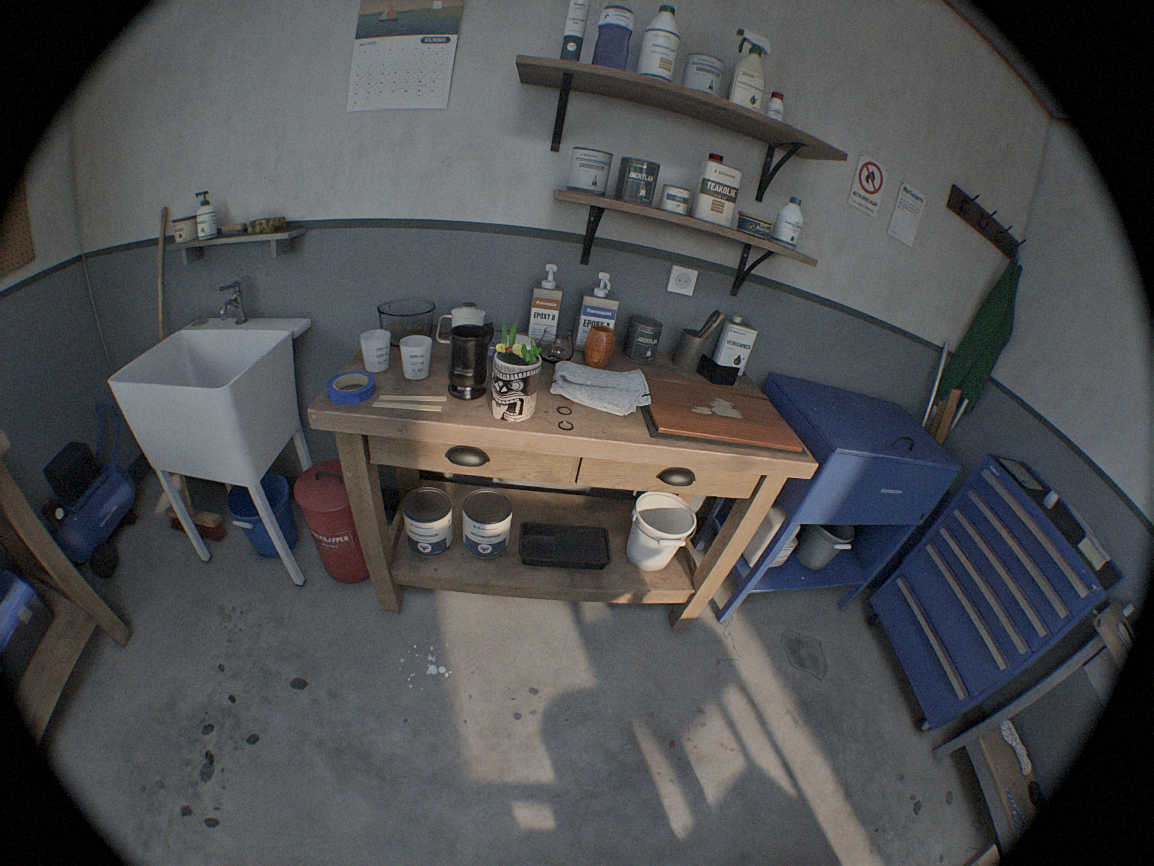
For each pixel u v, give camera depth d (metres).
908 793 0.807
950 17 0.476
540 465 0.946
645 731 1.088
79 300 0.888
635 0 0.668
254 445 0.959
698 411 0.980
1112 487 0.586
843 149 0.884
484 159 0.947
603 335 1.065
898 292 1.159
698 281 1.175
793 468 0.911
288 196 0.935
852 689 1.209
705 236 1.091
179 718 0.746
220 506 1.471
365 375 0.865
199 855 0.453
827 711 1.139
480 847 0.737
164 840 0.430
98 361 1.071
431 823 0.768
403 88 0.795
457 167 0.955
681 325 1.263
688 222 0.875
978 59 0.541
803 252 1.103
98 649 0.761
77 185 0.669
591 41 0.749
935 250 1.042
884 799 0.812
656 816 0.856
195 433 0.849
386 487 1.620
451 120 0.872
